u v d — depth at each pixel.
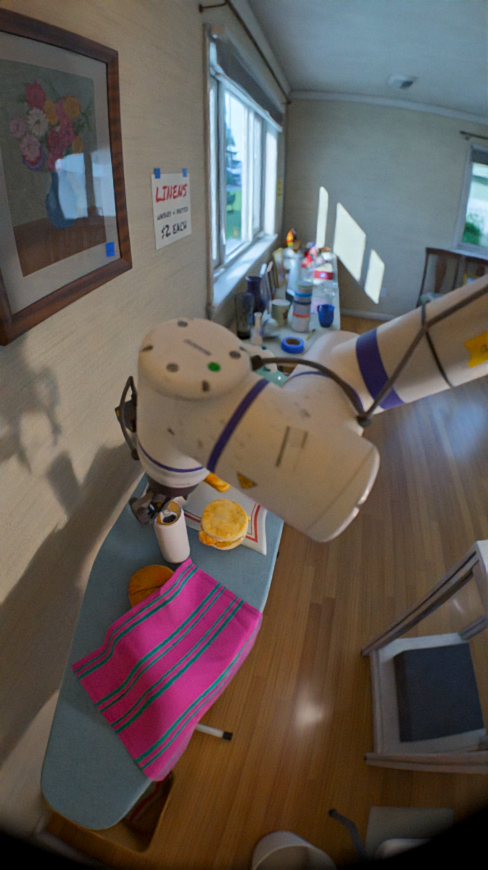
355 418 0.297
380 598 1.225
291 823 0.519
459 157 2.534
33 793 0.450
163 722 0.338
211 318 1.514
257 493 0.263
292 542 1.514
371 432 2.157
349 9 1.025
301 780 0.645
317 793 0.599
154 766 0.291
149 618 0.474
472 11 0.753
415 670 0.773
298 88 2.587
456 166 2.594
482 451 1.922
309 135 2.922
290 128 2.936
